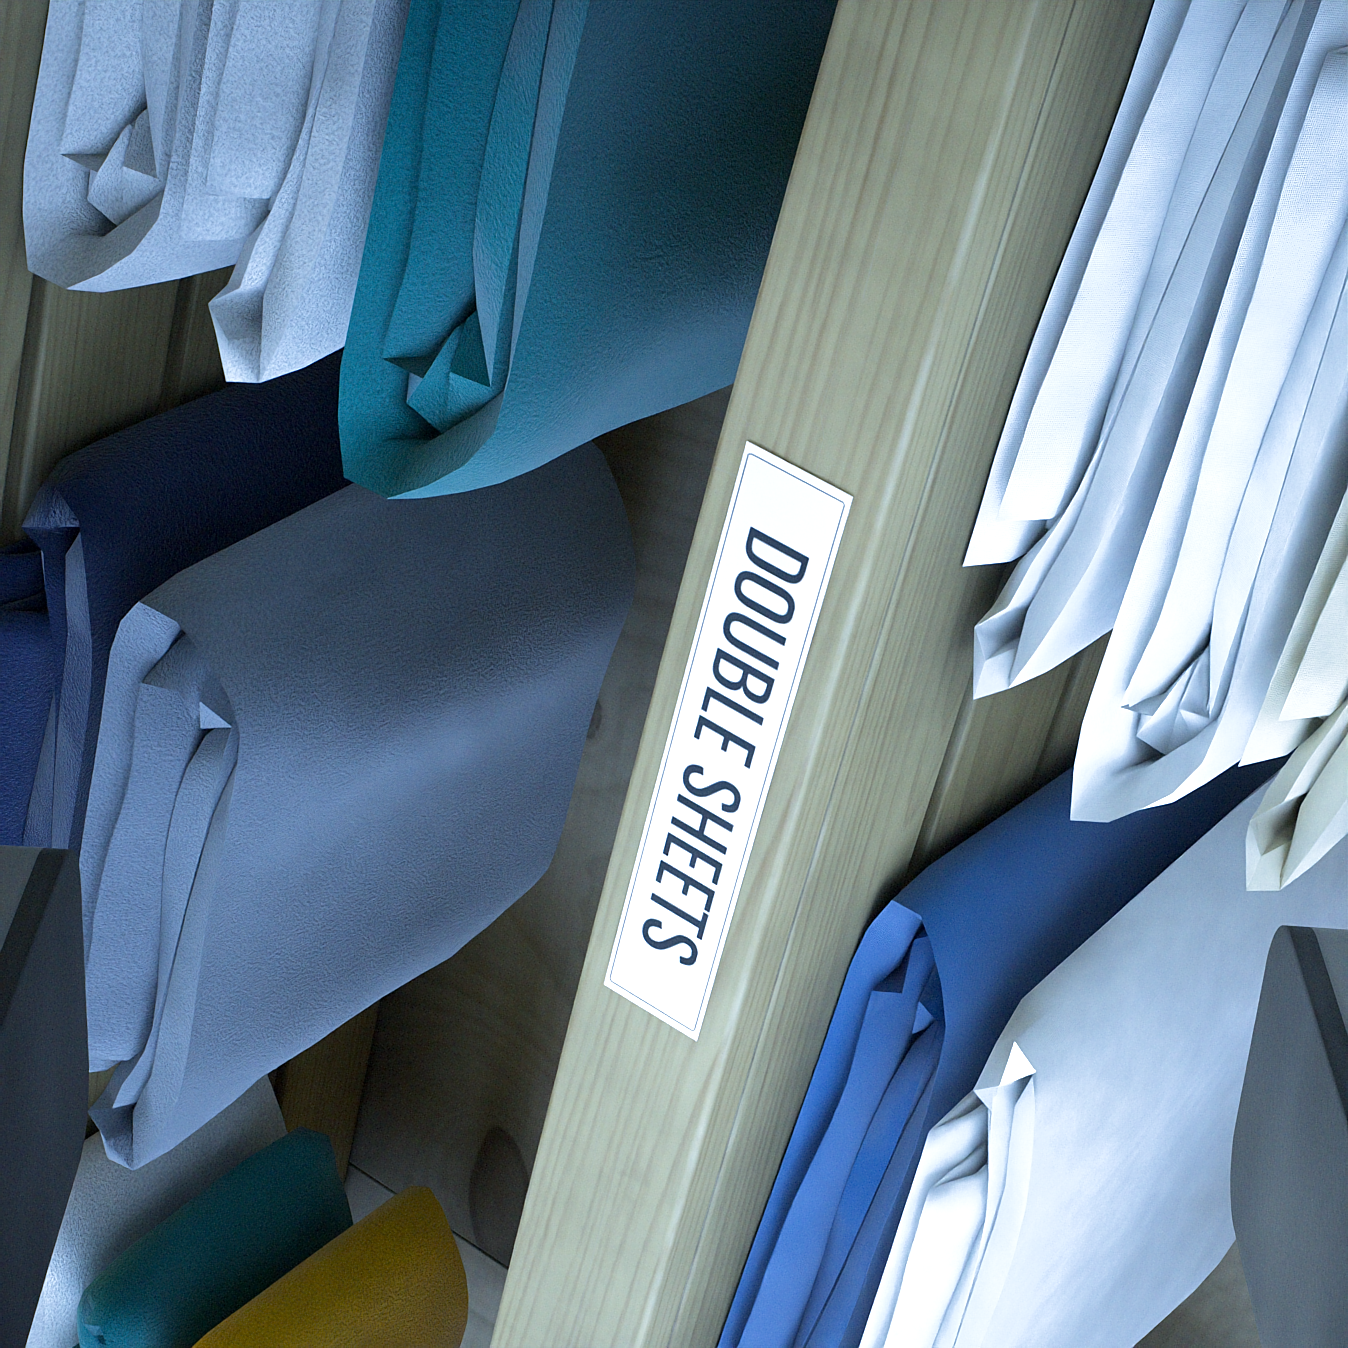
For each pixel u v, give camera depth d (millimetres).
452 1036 1443
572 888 1367
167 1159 1270
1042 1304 951
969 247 693
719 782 788
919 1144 893
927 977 889
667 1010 828
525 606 1093
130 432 1031
